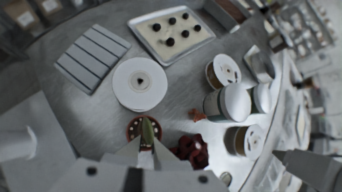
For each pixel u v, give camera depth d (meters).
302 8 1.657
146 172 0.058
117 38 0.263
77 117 0.204
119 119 0.231
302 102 0.633
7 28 0.576
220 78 0.285
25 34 0.684
